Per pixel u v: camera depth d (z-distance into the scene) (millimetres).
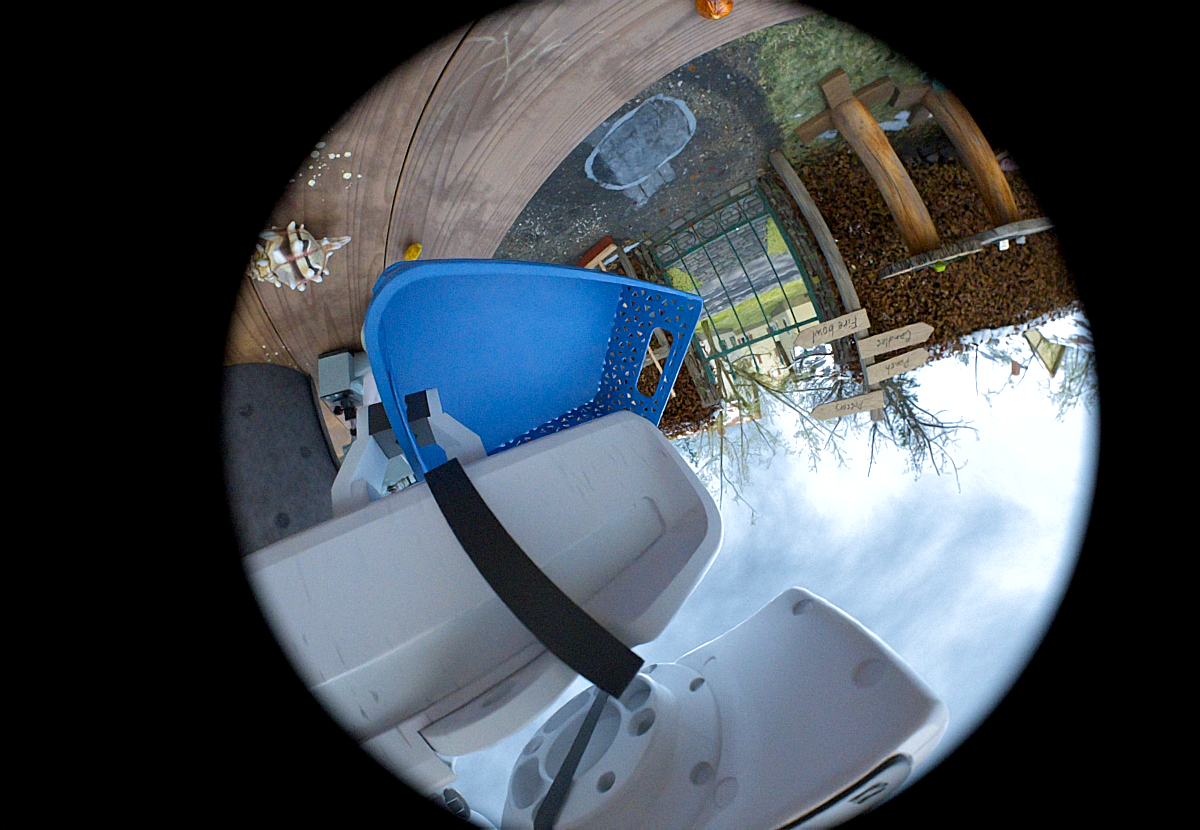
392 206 99
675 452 102
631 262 1785
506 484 61
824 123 507
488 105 67
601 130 520
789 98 406
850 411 1302
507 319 163
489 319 149
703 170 948
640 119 513
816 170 914
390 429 52
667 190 1072
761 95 411
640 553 71
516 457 68
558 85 77
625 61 68
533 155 150
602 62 65
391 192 82
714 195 1241
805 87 322
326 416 241
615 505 76
